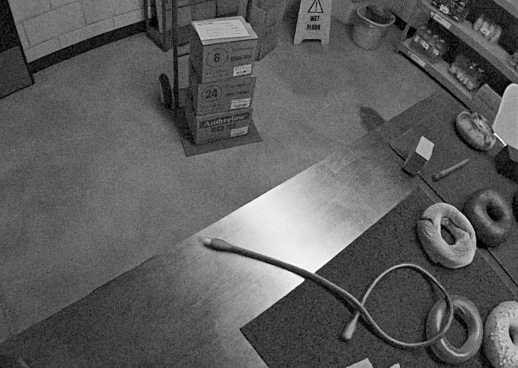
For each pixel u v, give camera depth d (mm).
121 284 412
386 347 405
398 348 406
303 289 441
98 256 1307
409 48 2459
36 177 1463
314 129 1894
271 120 1884
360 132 1940
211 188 1579
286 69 2180
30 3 1519
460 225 508
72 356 346
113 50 2085
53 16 1691
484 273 487
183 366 366
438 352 390
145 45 2150
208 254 456
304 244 485
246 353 387
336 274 460
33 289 1168
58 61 1947
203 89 1428
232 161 1684
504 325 395
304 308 426
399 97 2213
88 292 1214
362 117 2018
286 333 404
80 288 1216
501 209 528
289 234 491
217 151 1707
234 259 457
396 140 634
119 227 1397
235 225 487
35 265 1226
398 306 442
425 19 2614
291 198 526
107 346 363
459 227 514
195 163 1646
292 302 429
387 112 2091
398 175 587
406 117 686
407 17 2752
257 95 1988
